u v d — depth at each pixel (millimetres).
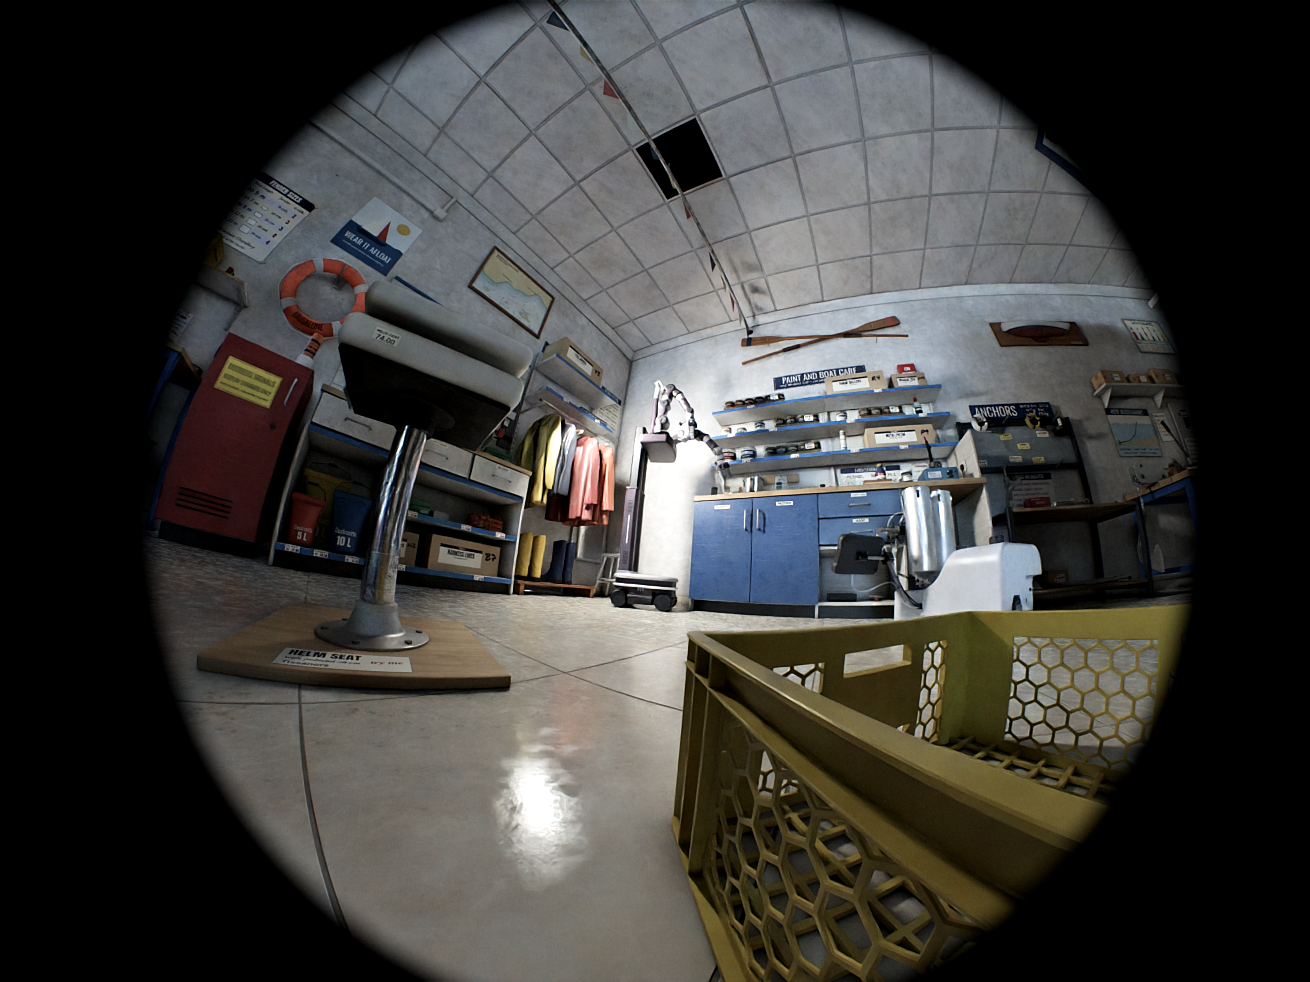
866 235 1945
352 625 370
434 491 1859
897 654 719
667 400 2390
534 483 2245
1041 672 339
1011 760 154
